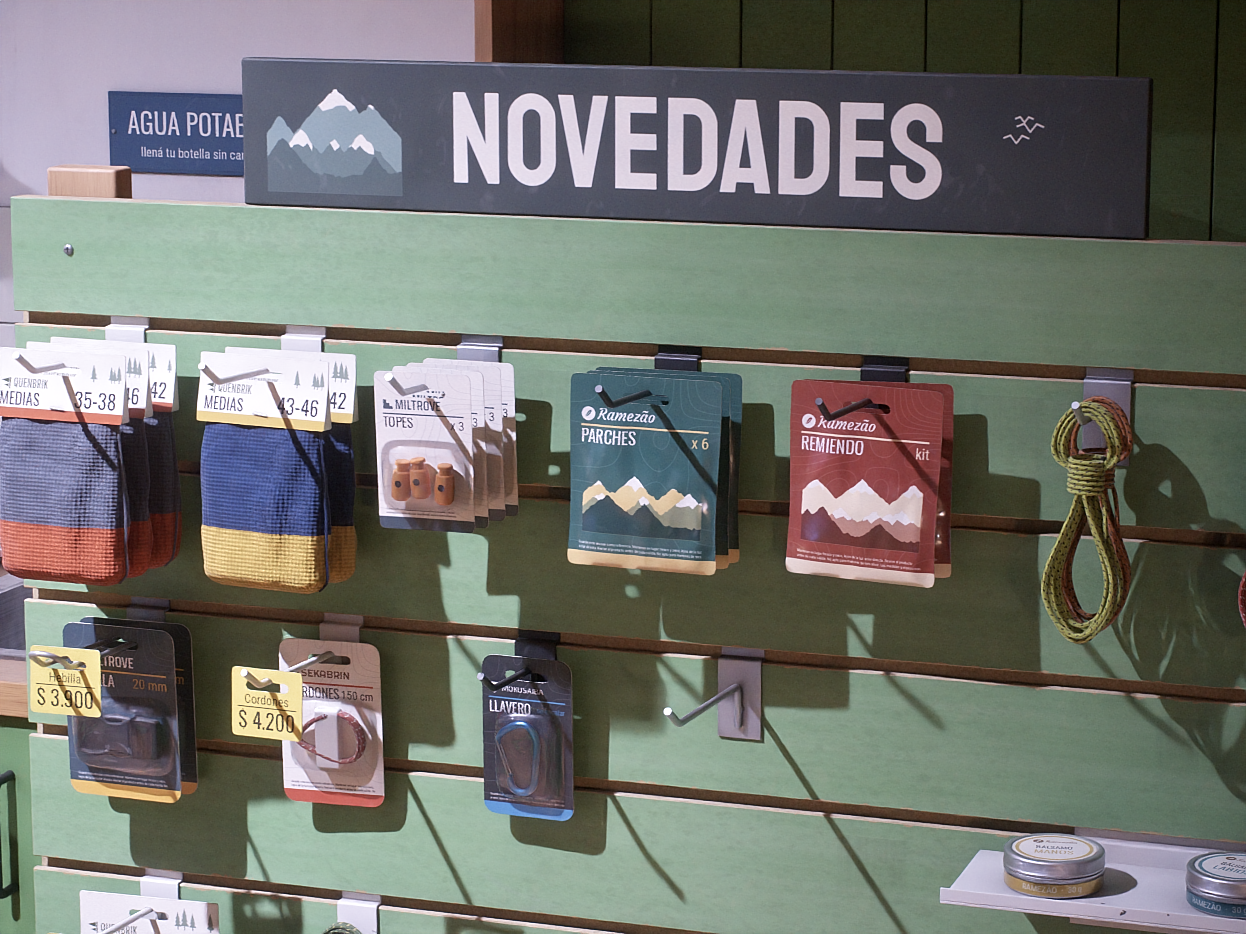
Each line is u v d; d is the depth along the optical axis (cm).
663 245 210.4
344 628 222.7
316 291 219.3
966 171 203.4
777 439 210.0
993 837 209.8
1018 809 208.9
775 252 207.9
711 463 205.3
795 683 212.6
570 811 217.7
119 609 228.7
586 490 207.9
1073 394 203.0
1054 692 206.7
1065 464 197.3
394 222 216.5
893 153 204.8
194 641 227.1
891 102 204.2
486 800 220.0
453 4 386.5
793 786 213.9
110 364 215.1
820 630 211.3
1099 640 205.1
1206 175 358.4
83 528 216.1
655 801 217.4
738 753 214.8
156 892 231.5
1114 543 199.9
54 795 233.2
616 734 217.5
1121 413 199.0
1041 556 205.5
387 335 219.4
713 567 206.2
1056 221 202.0
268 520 214.5
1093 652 205.4
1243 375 200.4
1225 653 202.6
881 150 205.0
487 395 211.7
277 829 227.5
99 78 404.0
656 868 218.2
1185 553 202.3
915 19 366.4
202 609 227.9
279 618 226.0
